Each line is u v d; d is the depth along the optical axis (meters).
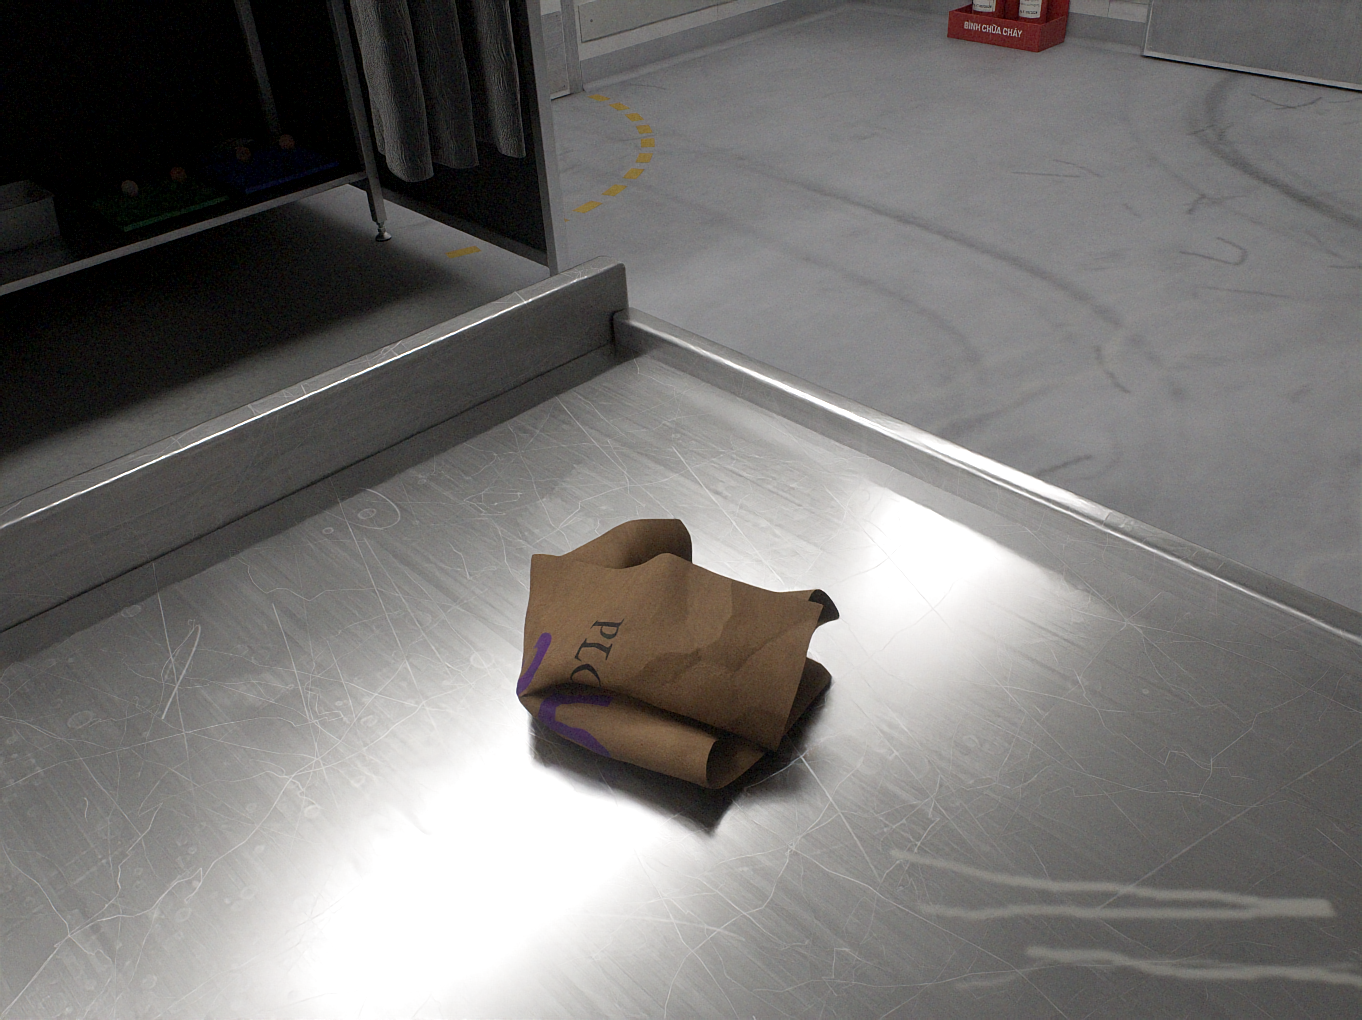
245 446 0.495
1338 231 3.292
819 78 4.782
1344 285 3.015
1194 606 0.429
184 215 3.214
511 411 0.569
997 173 3.796
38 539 0.448
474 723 0.398
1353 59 4.245
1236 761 0.368
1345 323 2.847
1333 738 0.374
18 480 2.560
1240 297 2.989
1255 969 0.310
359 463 0.538
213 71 3.644
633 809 0.365
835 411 0.525
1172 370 2.703
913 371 2.759
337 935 0.333
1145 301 2.997
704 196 3.758
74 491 0.456
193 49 3.578
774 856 0.348
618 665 0.371
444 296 3.232
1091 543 0.453
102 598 0.465
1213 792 0.359
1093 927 0.323
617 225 3.593
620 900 0.338
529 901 0.339
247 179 3.351
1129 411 2.566
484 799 0.371
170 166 3.565
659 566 0.395
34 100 3.328
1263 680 0.397
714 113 4.467
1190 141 3.953
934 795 0.363
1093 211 3.498
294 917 0.338
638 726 0.369
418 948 0.328
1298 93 4.316
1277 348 2.763
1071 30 5.020
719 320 3.028
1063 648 0.414
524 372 0.591
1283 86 4.393
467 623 0.441
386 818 0.367
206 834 0.365
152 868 0.355
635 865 0.347
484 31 2.577
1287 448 2.418
